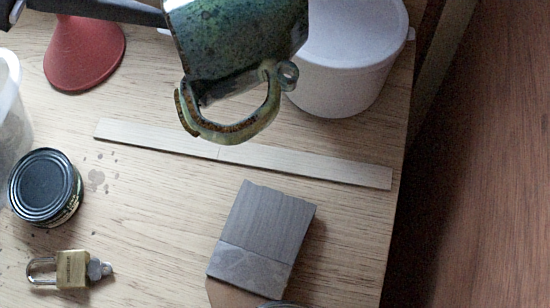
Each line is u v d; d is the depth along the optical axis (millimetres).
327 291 443
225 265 436
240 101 534
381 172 490
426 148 711
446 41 596
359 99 485
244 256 439
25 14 611
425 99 727
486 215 370
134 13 331
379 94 535
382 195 483
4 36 595
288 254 440
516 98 347
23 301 438
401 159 500
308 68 431
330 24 443
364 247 461
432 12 605
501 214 335
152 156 507
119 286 447
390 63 448
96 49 532
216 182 493
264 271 433
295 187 489
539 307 232
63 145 516
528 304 248
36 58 573
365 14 448
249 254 440
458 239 437
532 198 282
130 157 507
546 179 265
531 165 294
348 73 425
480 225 380
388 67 454
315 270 452
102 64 541
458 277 406
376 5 454
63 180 464
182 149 506
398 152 504
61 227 474
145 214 479
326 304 438
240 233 449
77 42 515
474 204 411
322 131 516
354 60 424
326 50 430
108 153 510
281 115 525
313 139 512
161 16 339
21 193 459
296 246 443
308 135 514
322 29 440
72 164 477
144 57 565
